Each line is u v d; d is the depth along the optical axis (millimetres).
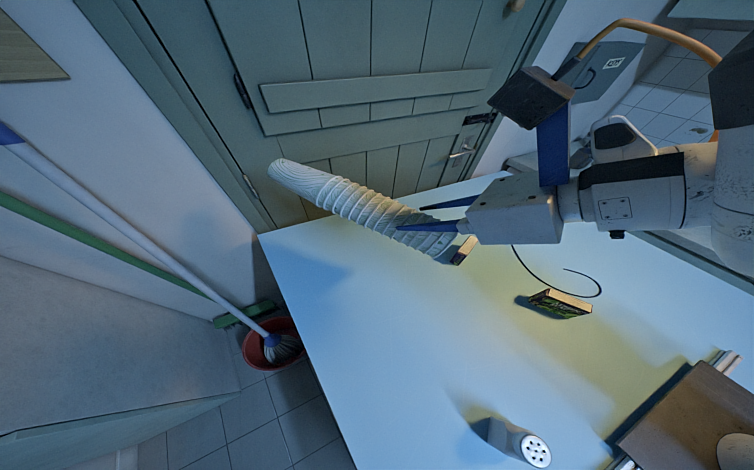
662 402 402
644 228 193
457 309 538
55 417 439
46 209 468
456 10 483
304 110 515
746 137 100
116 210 530
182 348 870
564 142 195
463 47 556
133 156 459
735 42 828
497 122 852
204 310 1065
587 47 164
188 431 979
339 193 367
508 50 638
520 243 239
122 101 389
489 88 720
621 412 409
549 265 640
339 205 372
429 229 307
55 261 566
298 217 826
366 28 441
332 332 492
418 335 493
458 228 268
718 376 434
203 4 344
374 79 512
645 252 687
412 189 1014
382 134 686
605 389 433
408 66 536
